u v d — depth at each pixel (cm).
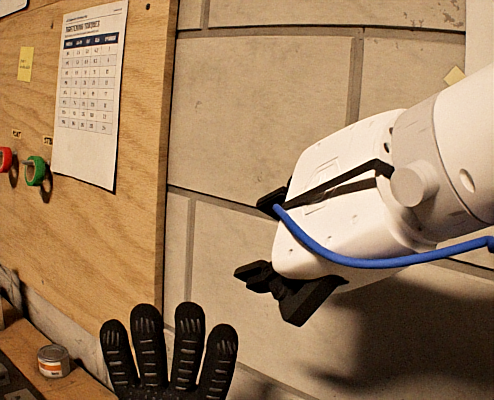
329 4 49.1
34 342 97.7
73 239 85.6
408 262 24.1
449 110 20.6
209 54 61.4
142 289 73.1
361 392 51.8
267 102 56.3
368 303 50.4
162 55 64.3
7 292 120.2
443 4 40.7
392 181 21.7
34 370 86.9
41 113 89.7
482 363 41.9
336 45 49.4
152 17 65.0
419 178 20.4
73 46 79.4
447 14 40.6
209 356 44.2
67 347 99.0
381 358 49.8
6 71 101.5
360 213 25.3
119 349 44.1
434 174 21.0
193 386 44.7
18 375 82.0
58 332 100.9
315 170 31.8
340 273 27.8
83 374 88.8
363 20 46.8
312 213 29.4
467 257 42.5
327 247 26.6
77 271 86.2
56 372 85.3
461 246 22.5
